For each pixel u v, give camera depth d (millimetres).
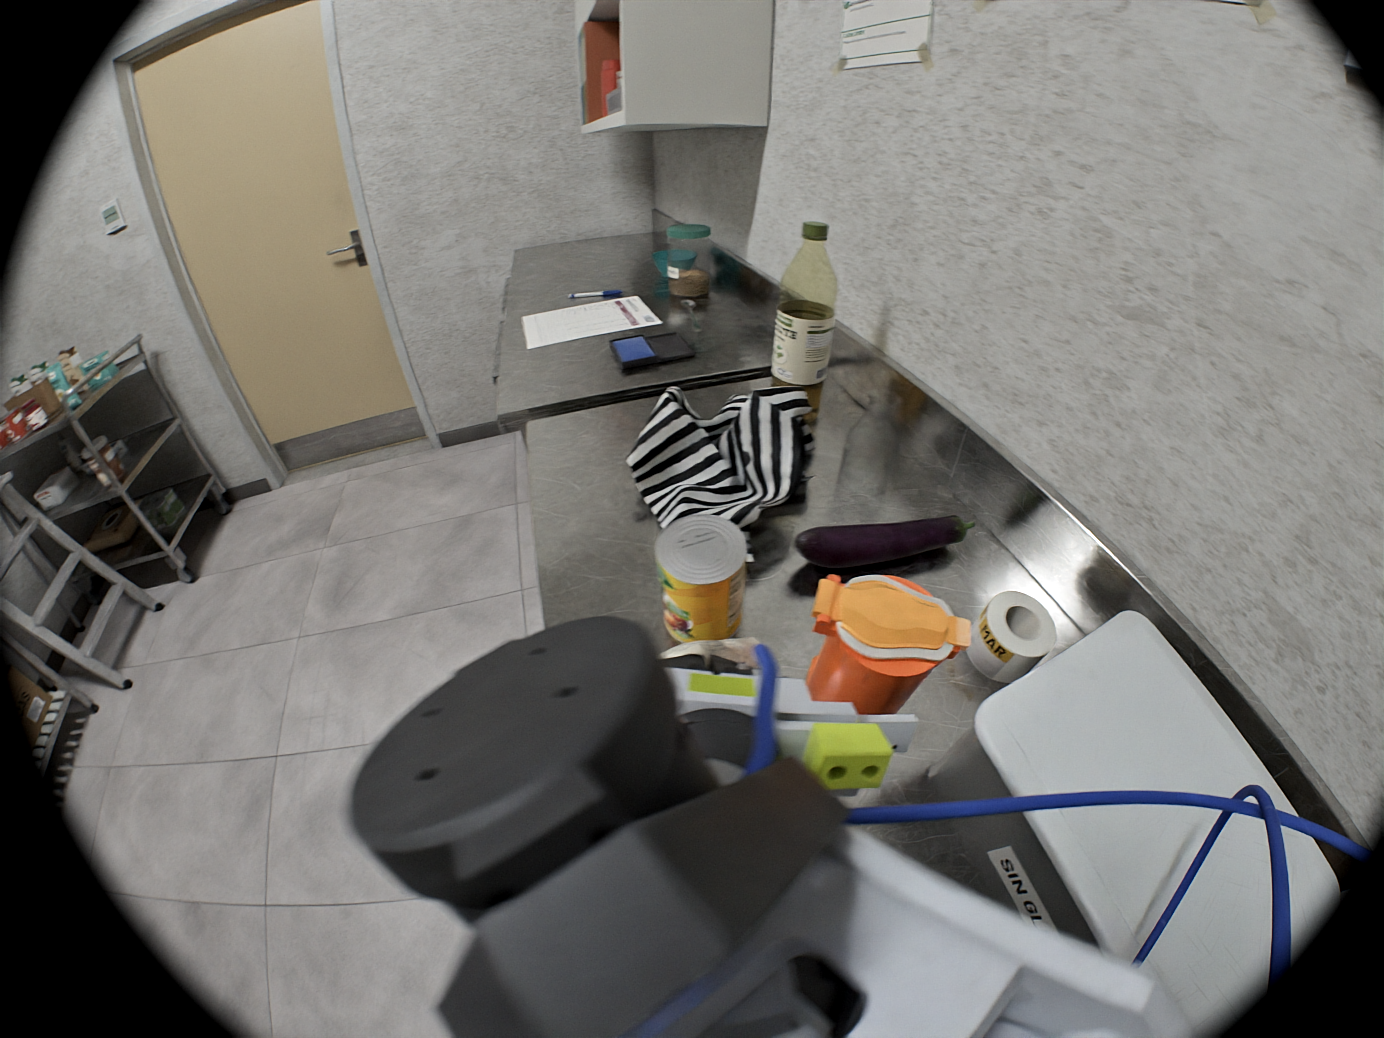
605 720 54
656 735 59
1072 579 423
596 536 518
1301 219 162
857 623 264
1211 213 227
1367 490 153
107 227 767
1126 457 363
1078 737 219
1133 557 368
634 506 557
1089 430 399
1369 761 126
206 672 1018
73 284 772
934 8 385
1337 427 172
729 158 1030
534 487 578
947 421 571
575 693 63
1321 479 189
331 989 481
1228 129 186
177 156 869
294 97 1008
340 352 1685
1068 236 363
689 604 371
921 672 247
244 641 1150
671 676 75
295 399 1694
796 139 750
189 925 432
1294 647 209
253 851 666
